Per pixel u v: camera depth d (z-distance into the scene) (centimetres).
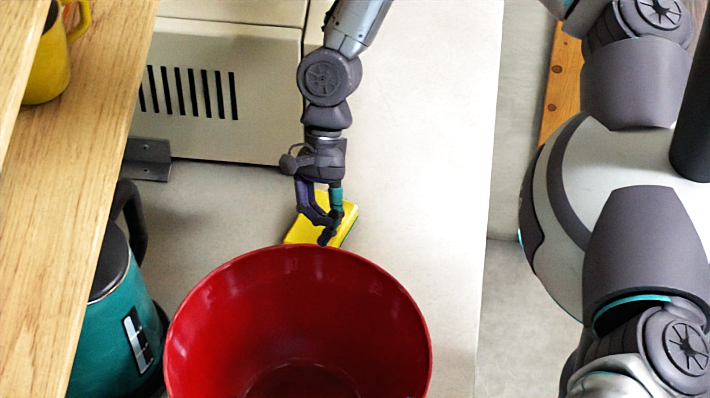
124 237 171.5
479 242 197.2
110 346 173.9
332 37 166.9
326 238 172.8
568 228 142.7
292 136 196.8
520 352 291.6
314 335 186.2
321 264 180.5
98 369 175.8
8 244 146.7
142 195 201.5
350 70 166.6
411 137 206.6
